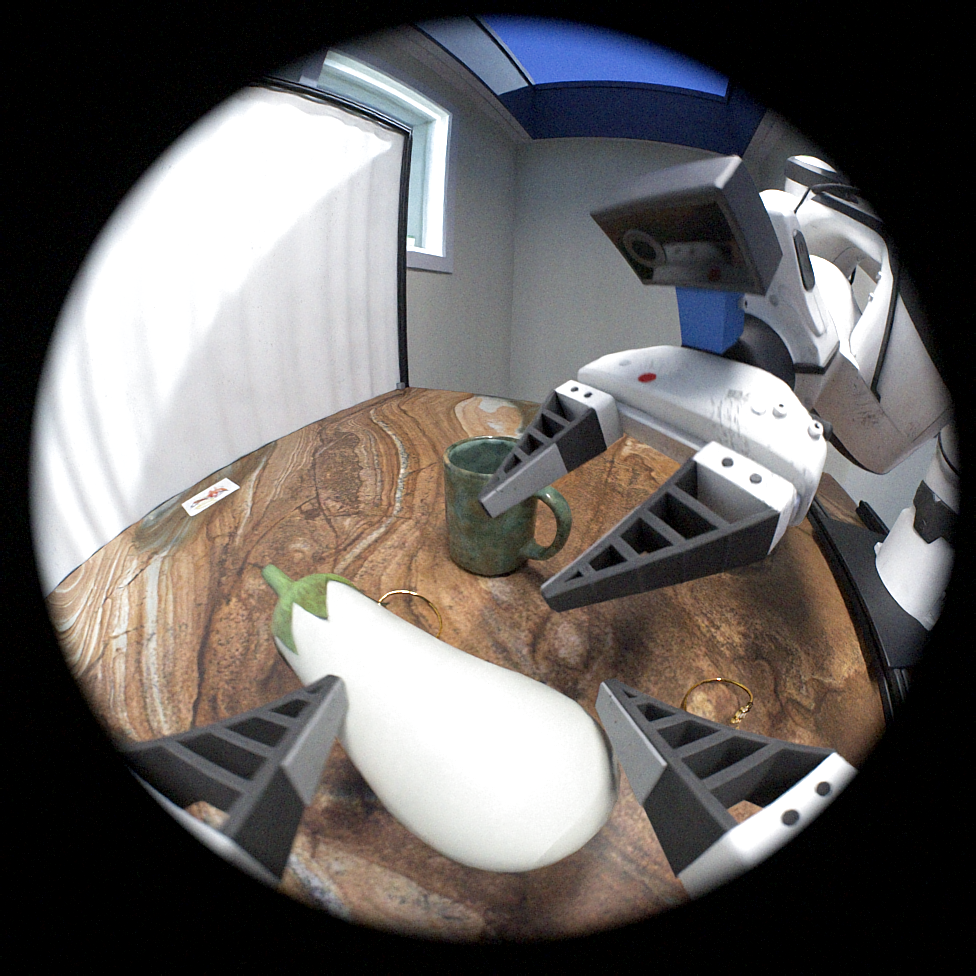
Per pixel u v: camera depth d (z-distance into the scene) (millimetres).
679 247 86
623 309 1787
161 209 177
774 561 307
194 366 386
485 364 1937
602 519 396
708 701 176
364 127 443
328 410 733
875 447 103
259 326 490
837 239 104
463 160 1093
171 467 381
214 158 202
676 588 288
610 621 260
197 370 394
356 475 478
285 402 608
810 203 110
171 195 178
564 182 1496
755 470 80
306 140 346
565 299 1913
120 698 95
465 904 61
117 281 174
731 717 158
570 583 93
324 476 473
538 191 1593
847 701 117
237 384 485
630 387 137
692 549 79
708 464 92
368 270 706
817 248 136
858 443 116
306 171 402
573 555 338
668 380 124
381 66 403
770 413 85
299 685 186
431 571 313
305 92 233
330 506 402
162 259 237
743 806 88
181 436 390
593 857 88
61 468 156
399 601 276
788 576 280
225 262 360
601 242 1629
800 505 74
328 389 715
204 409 430
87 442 205
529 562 329
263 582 273
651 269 111
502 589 296
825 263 109
